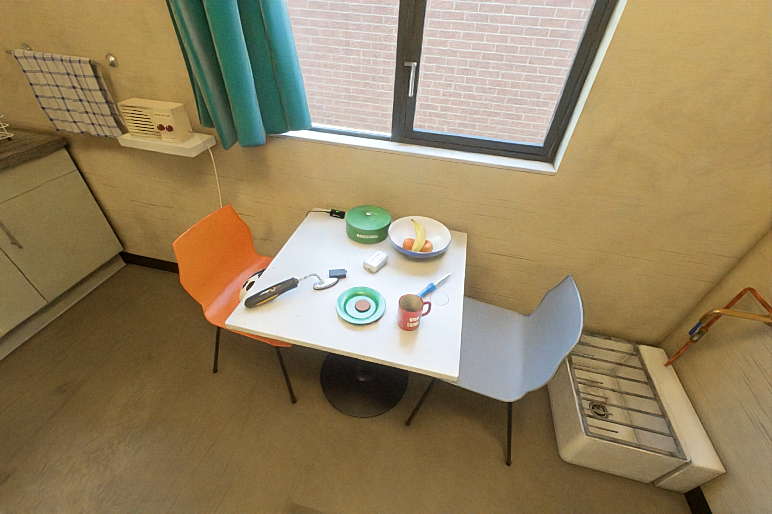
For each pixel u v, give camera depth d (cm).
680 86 105.9
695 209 127.4
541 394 172.7
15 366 170.8
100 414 154.6
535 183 135.0
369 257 130.4
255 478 137.8
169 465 140.1
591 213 137.4
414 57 125.4
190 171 171.4
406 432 154.7
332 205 164.3
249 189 169.9
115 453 142.6
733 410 127.1
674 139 115.0
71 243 189.6
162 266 227.2
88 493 131.6
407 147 142.5
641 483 143.7
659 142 116.5
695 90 105.7
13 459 139.4
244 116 125.5
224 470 139.5
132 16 130.8
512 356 136.4
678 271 144.5
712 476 129.0
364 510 131.3
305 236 144.6
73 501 129.5
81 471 137.1
